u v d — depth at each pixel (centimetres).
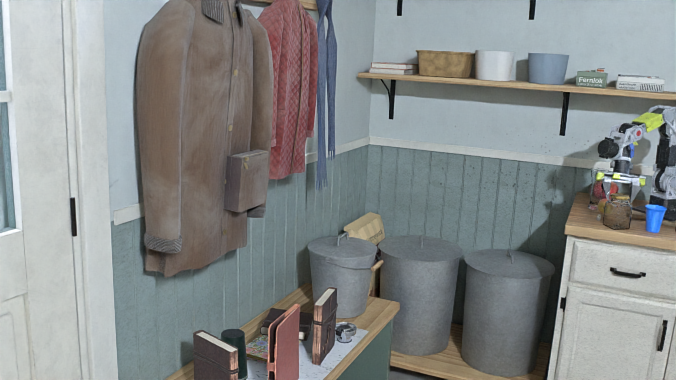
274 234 229.2
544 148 270.5
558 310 223.3
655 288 206.2
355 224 277.8
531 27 263.4
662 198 223.1
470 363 260.7
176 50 140.3
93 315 147.4
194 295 187.6
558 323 224.2
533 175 274.7
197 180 158.4
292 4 192.0
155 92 142.2
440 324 268.0
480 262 255.9
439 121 287.9
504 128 276.2
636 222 220.3
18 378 131.9
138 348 167.0
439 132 288.9
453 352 273.1
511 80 267.5
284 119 194.7
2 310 127.2
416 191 299.0
